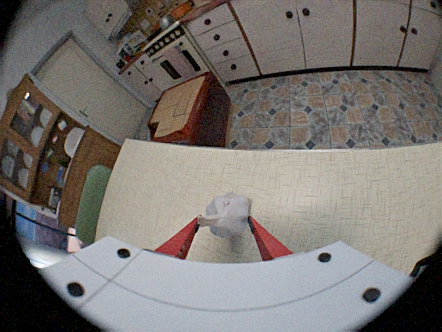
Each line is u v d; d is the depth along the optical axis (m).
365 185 0.106
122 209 0.263
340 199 0.116
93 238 0.245
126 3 0.928
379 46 0.596
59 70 0.907
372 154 0.118
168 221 0.197
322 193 0.131
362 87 0.824
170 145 0.302
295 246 0.110
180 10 1.045
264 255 0.068
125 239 0.205
